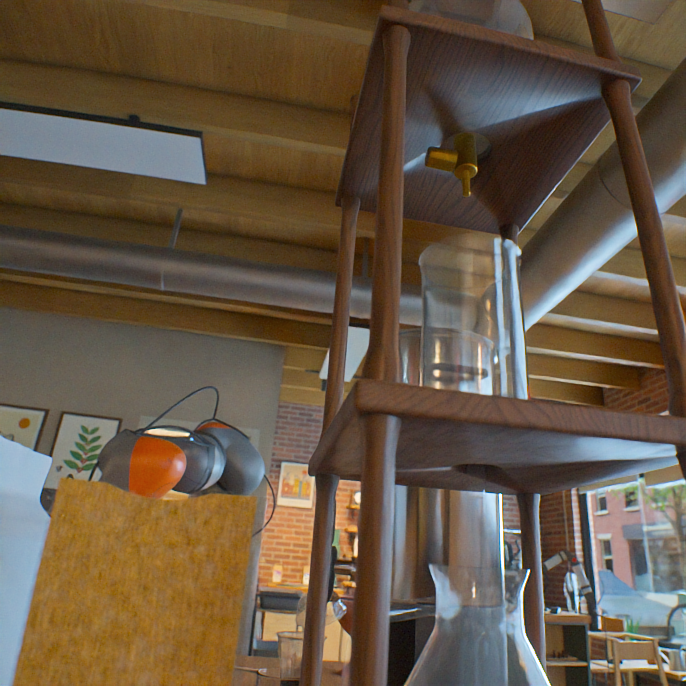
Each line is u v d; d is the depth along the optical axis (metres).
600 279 3.663
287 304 3.121
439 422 0.271
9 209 3.278
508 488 0.467
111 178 2.798
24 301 4.288
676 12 1.857
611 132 2.434
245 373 4.561
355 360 4.299
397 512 0.645
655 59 2.051
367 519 0.247
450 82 0.442
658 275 0.346
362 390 0.262
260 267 3.051
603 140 2.485
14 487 0.454
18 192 3.188
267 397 4.509
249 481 1.343
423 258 3.593
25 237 2.857
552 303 2.749
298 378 5.734
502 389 5.440
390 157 0.341
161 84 2.340
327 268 3.519
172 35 2.127
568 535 5.897
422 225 3.041
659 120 1.723
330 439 0.340
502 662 0.595
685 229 3.058
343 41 2.111
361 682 0.217
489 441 0.303
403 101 0.368
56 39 2.161
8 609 0.379
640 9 1.461
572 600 5.098
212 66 2.264
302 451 6.362
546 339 4.334
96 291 4.414
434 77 0.438
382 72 0.438
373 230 2.963
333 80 2.296
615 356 4.393
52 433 4.068
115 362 4.393
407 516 0.636
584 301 3.801
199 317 4.514
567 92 0.440
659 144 1.754
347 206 0.588
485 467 0.402
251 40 2.132
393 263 0.307
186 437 1.169
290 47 2.153
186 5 1.762
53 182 2.724
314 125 2.397
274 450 6.306
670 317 0.332
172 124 2.293
